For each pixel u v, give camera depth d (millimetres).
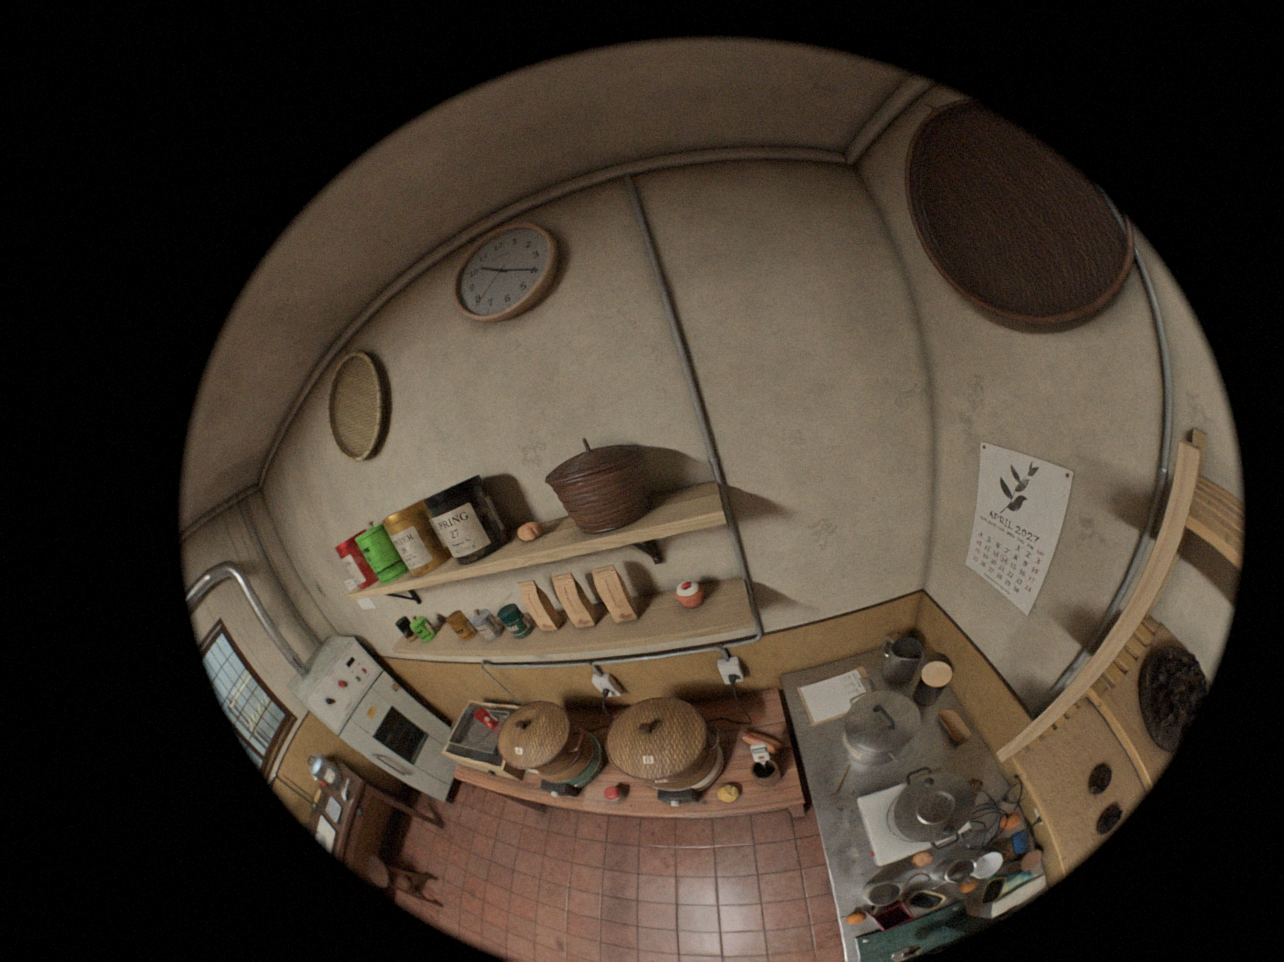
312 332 265
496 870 503
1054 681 335
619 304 559
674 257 514
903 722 608
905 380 652
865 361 634
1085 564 295
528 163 229
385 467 667
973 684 652
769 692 1130
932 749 606
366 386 531
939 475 746
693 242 497
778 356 630
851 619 993
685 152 332
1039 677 387
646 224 465
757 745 750
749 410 684
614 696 1150
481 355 575
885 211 411
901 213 374
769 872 656
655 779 617
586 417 671
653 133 240
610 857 784
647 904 486
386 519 543
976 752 517
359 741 598
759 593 914
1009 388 402
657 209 445
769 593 916
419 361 548
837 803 555
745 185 413
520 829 880
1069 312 165
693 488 725
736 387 660
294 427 505
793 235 488
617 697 1154
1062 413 294
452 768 1126
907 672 854
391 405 587
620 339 597
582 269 509
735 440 714
